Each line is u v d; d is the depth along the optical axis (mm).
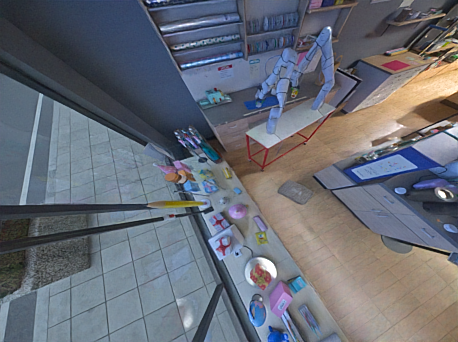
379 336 1204
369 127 2428
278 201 1805
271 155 2167
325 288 1368
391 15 1475
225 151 2220
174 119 1632
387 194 1086
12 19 667
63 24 735
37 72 644
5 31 616
